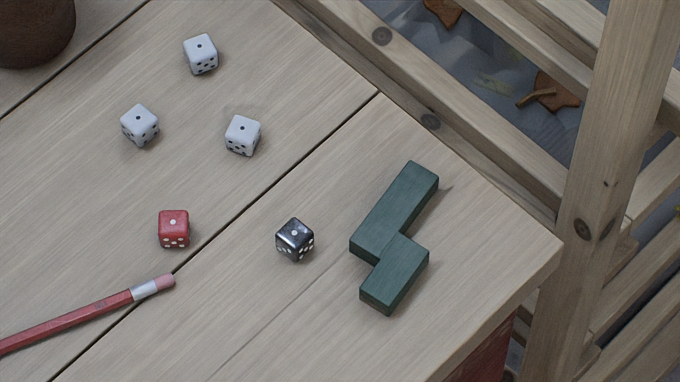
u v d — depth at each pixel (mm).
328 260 885
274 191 904
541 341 1163
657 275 1281
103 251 886
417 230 894
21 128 922
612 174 929
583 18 941
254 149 912
